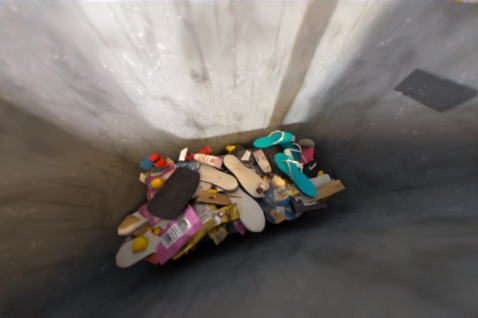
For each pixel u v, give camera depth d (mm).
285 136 593
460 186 260
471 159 244
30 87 266
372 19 340
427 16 264
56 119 316
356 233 298
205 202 415
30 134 267
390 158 371
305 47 369
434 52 265
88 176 363
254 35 312
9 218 215
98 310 273
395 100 339
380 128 383
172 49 291
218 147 688
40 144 280
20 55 228
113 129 420
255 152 558
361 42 381
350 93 449
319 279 190
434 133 285
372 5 320
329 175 517
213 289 244
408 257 177
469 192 249
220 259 391
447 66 253
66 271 269
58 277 254
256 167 544
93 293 300
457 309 102
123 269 390
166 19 248
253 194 455
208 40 295
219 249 501
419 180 320
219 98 436
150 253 353
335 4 301
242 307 179
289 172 470
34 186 256
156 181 442
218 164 491
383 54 346
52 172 289
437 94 270
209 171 488
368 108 404
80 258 298
